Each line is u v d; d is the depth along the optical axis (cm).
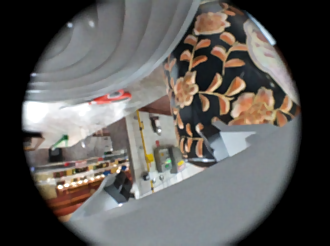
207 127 7.8
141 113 286.5
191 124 14.3
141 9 8.1
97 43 10.1
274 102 9.9
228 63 11.6
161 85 34.7
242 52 11.4
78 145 386.2
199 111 13.3
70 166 408.4
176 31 10.8
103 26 8.7
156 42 11.7
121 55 12.3
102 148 452.2
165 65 18.8
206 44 12.9
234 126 6.2
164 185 278.6
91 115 44.3
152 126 305.8
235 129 5.9
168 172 304.5
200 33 13.3
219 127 7.0
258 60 10.8
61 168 382.7
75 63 11.5
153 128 306.7
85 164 453.3
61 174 506.1
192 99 14.1
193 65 13.8
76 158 369.6
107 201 7.7
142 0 7.4
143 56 13.2
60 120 41.3
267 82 10.4
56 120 40.3
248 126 5.5
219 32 12.3
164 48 12.7
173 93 17.3
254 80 10.7
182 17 9.4
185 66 14.7
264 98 10.1
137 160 237.5
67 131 55.9
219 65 12.1
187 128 14.9
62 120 41.7
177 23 10.0
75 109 36.3
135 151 240.0
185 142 15.6
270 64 10.7
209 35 12.8
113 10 7.6
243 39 11.5
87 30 8.6
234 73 11.4
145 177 226.7
